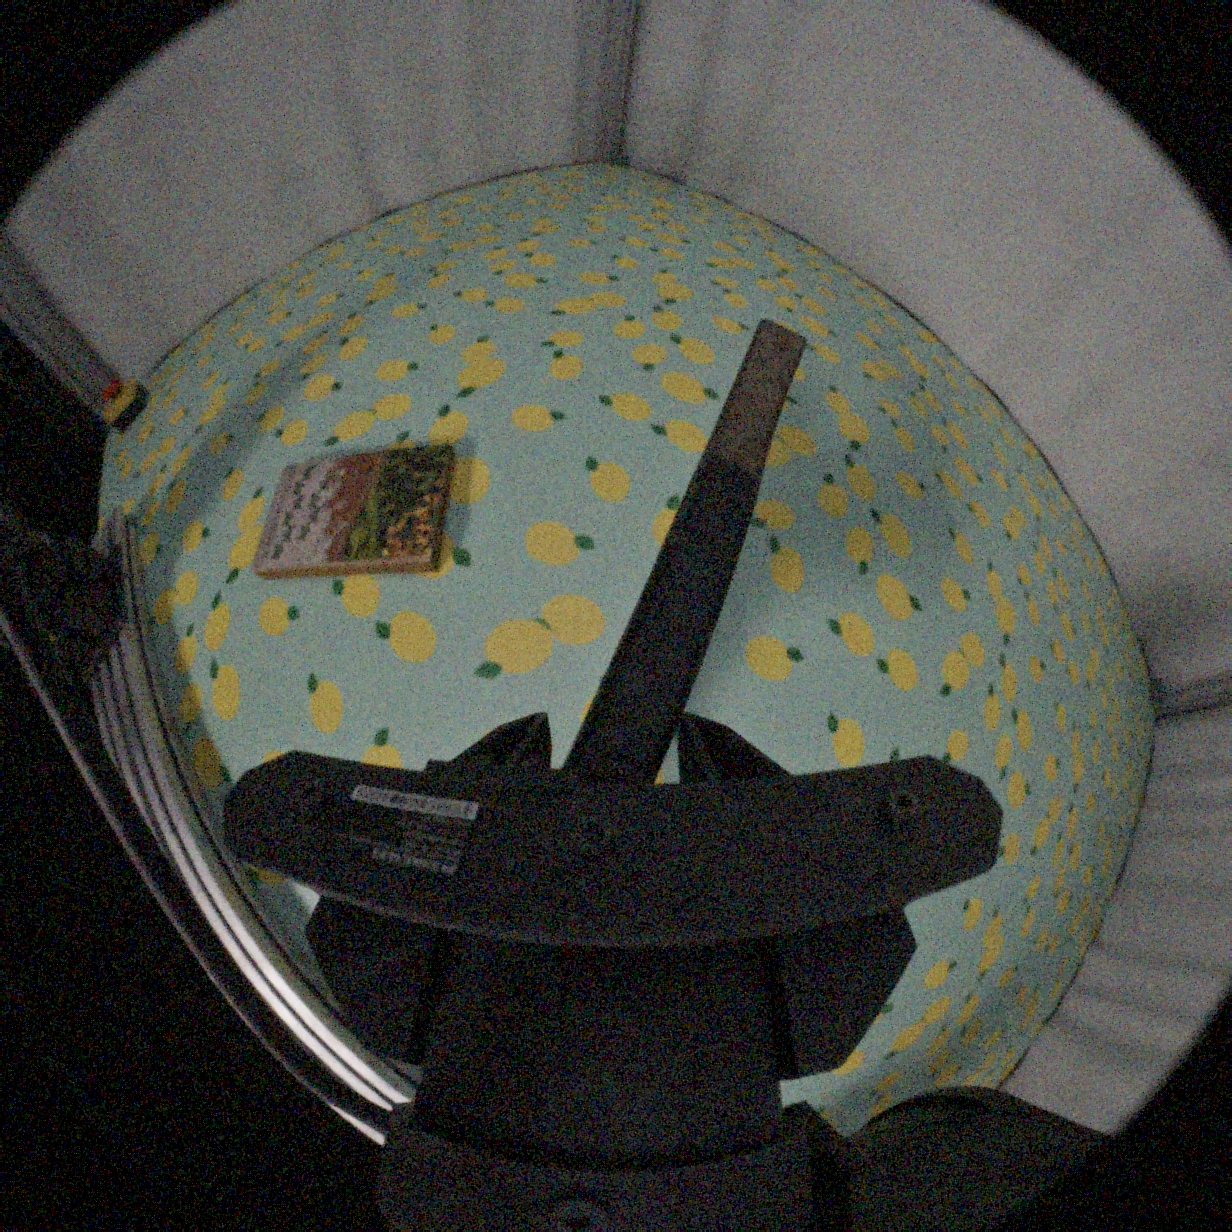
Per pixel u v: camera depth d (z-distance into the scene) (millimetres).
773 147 387
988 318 368
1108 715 305
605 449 325
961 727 283
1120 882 220
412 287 389
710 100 352
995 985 199
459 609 279
